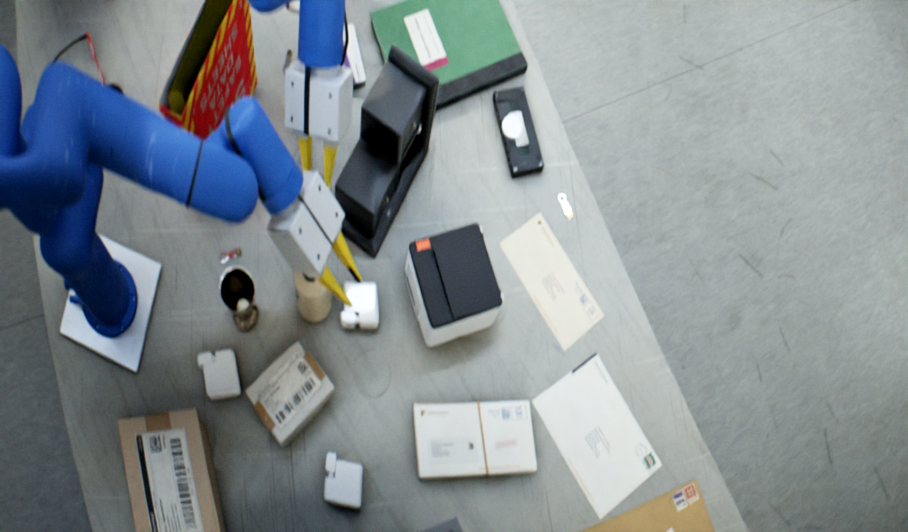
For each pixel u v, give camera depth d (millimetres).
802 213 2812
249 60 1331
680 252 2537
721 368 2383
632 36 2897
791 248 2717
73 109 689
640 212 2552
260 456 1090
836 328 2622
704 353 2387
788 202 2812
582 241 1571
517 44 1709
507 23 1725
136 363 1044
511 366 1380
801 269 2690
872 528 2274
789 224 2765
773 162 2874
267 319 1216
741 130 2888
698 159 2748
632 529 1305
